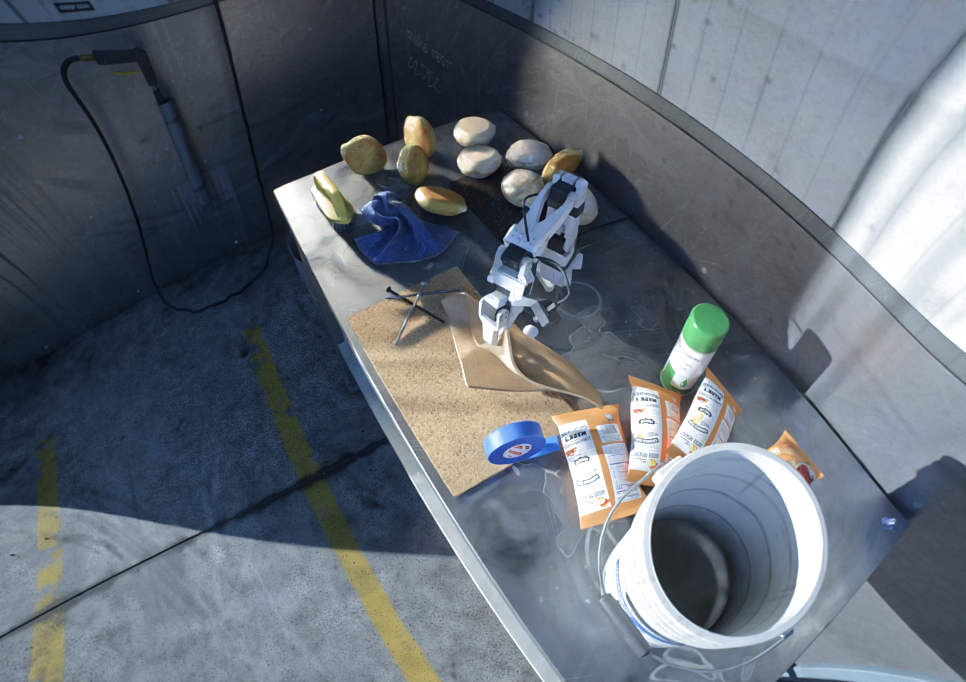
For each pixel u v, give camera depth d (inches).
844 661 40.08
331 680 51.60
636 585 19.14
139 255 77.34
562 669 24.55
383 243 40.62
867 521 28.56
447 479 30.83
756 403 34.06
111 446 67.28
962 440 23.68
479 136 47.57
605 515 28.89
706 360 30.94
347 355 65.00
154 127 63.72
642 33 32.55
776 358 36.23
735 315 38.56
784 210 29.99
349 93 80.81
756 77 26.53
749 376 35.33
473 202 44.91
